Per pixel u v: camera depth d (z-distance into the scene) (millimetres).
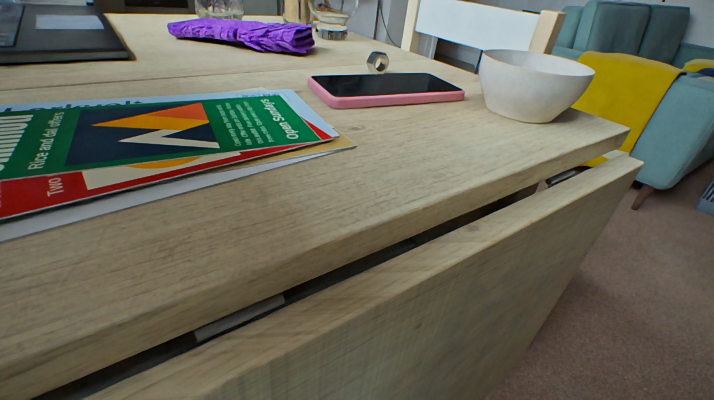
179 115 257
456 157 256
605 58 1590
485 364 403
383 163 237
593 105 1649
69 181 178
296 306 167
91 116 241
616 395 904
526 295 345
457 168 241
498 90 321
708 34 2513
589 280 1250
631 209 1688
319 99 332
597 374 948
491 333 342
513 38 715
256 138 237
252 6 4055
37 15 472
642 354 1014
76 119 235
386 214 189
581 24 1750
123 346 129
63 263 141
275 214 180
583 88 306
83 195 169
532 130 317
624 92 1543
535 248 280
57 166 187
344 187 207
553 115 326
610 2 1753
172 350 169
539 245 282
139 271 141
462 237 222
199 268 145
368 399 235
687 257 1416
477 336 317
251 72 389
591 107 1659
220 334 152
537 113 320
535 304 392
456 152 263
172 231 162
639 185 1908
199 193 189
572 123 344
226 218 173
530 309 390
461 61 4175
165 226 164
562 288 437
